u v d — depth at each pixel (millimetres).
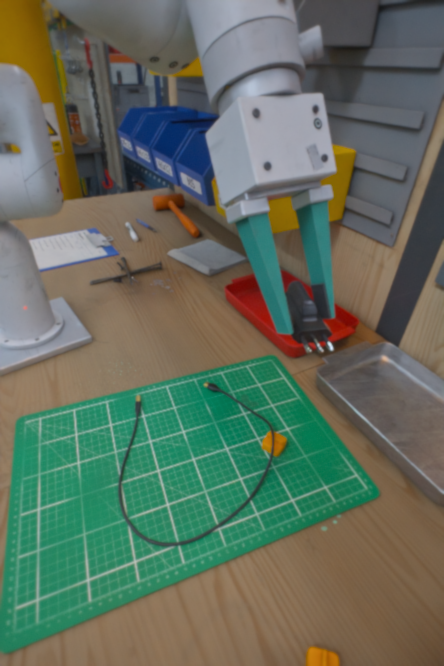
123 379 627
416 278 635
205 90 1059
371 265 716
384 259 685
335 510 446
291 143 262
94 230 1155
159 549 407
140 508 444
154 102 6200
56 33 2619
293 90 257
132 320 768
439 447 522
